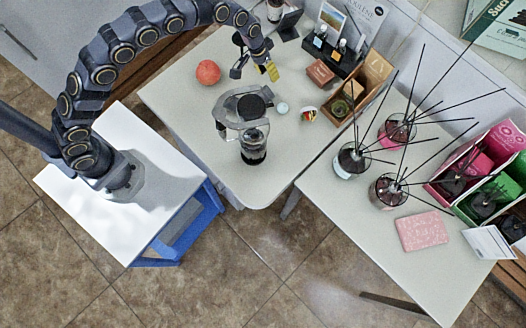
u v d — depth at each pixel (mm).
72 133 674
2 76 1927
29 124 727
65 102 632
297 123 1091
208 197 1618
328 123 1097
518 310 1670
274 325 1597
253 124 719
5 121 666
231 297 1626
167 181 1054
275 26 1199
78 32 1289
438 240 984
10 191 1728
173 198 1039
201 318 1591
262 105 734
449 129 1147
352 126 1098
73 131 673
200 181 1059
